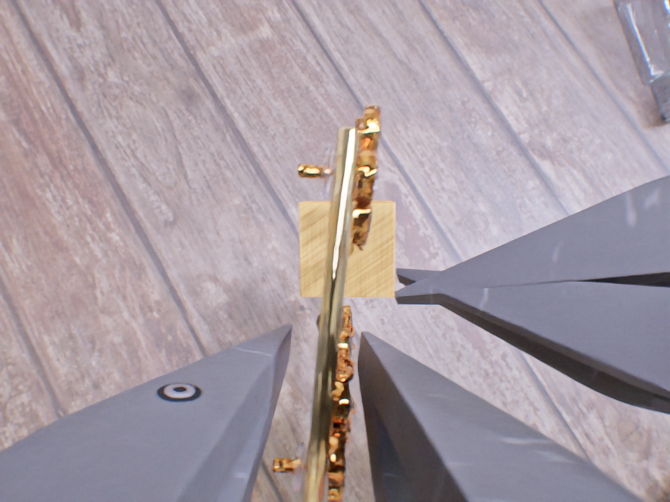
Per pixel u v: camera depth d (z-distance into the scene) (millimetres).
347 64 331
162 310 280
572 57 350
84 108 305
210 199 299
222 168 304
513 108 335
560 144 332
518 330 100
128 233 289
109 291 280
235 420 63
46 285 277
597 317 90
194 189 299
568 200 322
